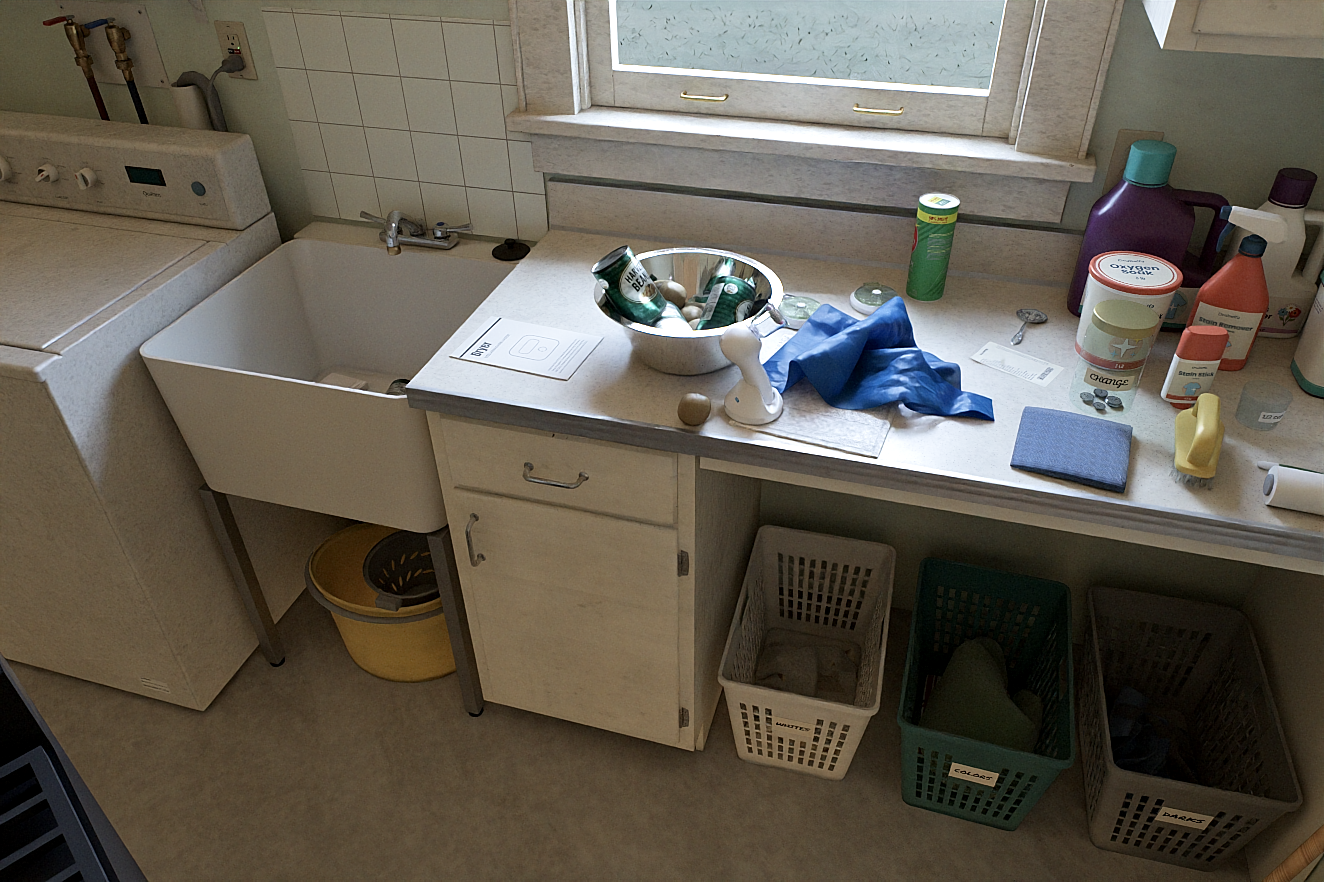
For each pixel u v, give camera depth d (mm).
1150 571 2073
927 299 1698
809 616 2333
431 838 1884
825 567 2341
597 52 1803
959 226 1734
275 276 2050
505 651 1883
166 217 2014
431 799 1952
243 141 1941
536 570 1714
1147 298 1425
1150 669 2058
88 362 1662
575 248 1904
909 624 2307
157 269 1843
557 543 1656
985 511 1371
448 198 2032
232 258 1962
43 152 2006
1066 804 1919
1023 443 1351
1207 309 1470
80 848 862
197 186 1934
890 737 2052
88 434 1687
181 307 1849
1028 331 1617
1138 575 2088
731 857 1842
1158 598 1970
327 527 2452
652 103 1830
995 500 1313
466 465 1609
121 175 1980
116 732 2097
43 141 1988
